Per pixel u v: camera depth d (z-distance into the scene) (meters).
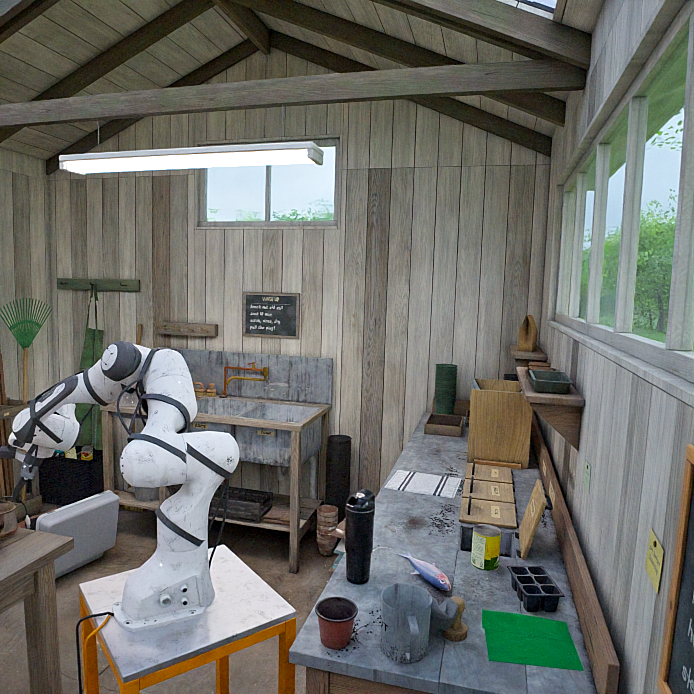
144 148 3.703
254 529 3.566
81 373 1.470
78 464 3.732
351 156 3.330
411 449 2.559
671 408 0.834
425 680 1.037
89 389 1.436
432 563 1.434
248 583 1.300
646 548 0.909
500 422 2.326
